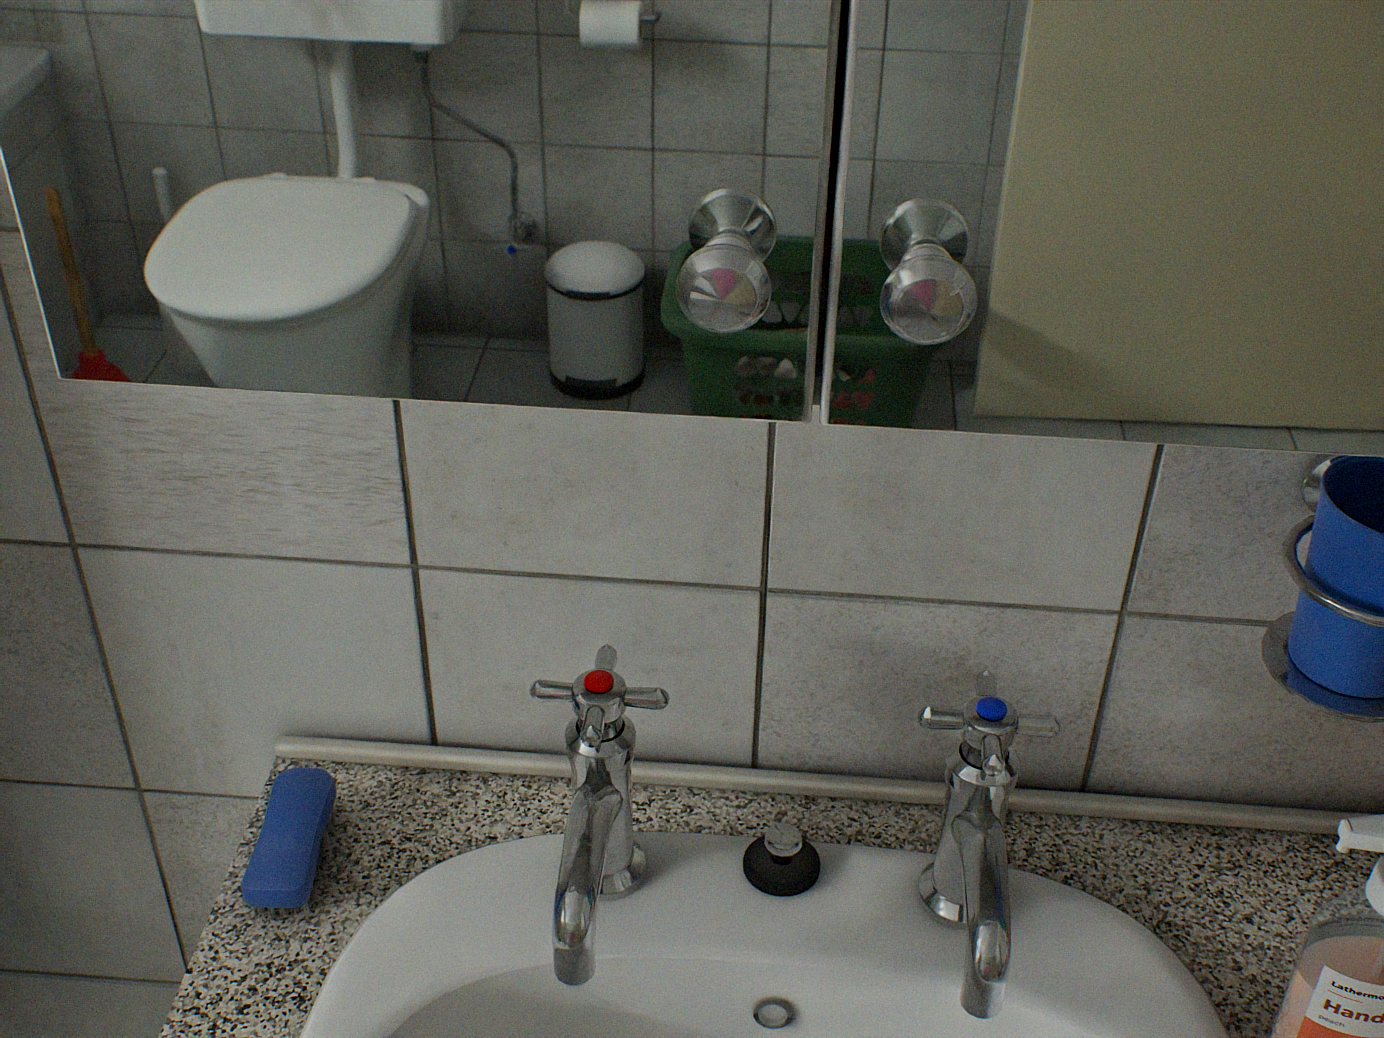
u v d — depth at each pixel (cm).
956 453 83.7
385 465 87.4
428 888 89.2
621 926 87.2
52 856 109.3
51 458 89.3
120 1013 119.1
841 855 91.6
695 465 85.6
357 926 88.6
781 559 88.8
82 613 95.7
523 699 96.8
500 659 95.1
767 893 89.0
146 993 117.4
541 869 90.4
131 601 94.8
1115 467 83.4
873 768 97.7
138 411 86.7
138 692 99.2
